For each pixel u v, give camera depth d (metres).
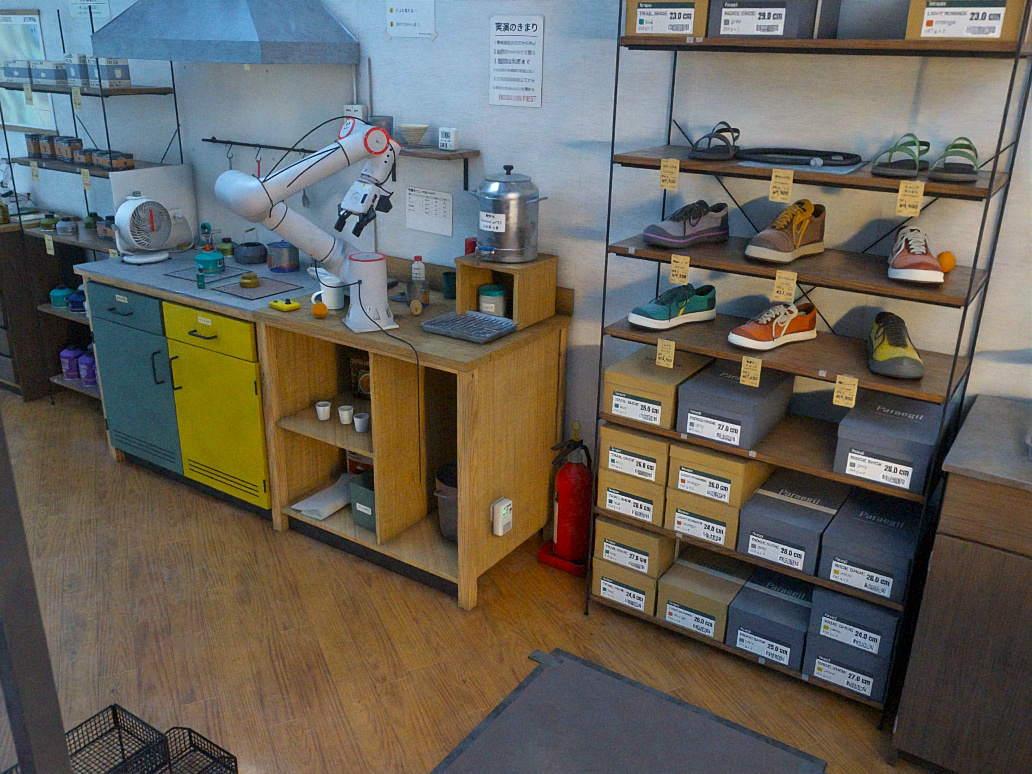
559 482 3.023
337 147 2.595
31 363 4.399
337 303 3.017
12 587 1.406
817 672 2.473
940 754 2.179
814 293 2.541
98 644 2.675
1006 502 1.927
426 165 3.172
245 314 3.022
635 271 2.835
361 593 2.949
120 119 4.055
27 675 1.461
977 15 1.830
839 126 2.377
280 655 2.644
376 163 2.773
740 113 2.511
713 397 2.406
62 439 4.025
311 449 3.366
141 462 3.773
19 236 4.219
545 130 2.868
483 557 2.885
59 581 2.980
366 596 2.934
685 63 2.556
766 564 2.460
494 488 2.850
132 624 2.770
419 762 2.262
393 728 2.372
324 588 2.972
